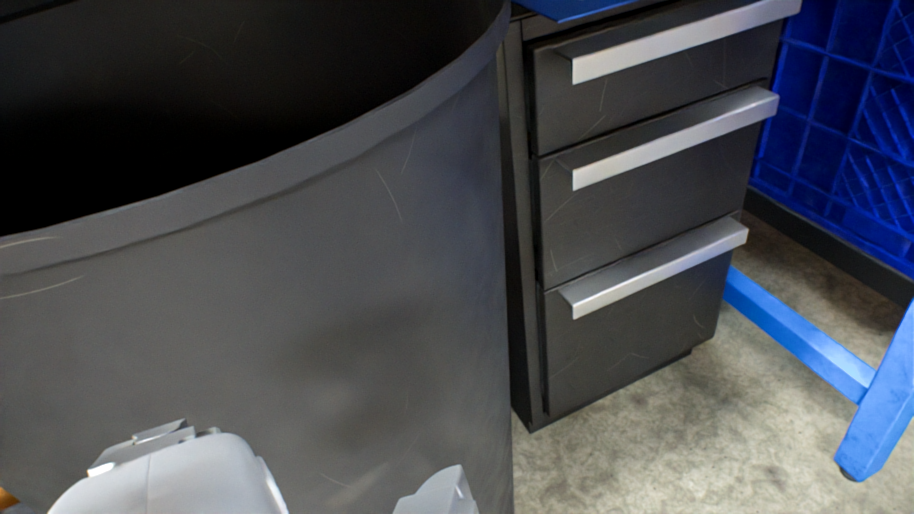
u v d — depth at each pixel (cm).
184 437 13.7
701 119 64.3
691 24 55.6
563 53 53.2
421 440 43.6
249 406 32.3
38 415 29.4
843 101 86.2
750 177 106.2
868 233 89.1
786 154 98.8
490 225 43.1
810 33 87.1
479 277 42.8
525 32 54.1
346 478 40.2
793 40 89.1
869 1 77.8
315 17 62.7
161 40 62.5
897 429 77.1
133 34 61.0
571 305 71.6
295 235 27.6
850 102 85.3
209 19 62.9
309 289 29.8
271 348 30.6
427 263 35.4
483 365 48.4
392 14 58.5
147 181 67.7
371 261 31.6
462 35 51.4
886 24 75.9
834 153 90.6
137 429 30.9
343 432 37.3
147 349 27.6
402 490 45.2
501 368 54.8
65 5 56.7
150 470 9.7
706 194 76.1
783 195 100.9
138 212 22.4
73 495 9.5
